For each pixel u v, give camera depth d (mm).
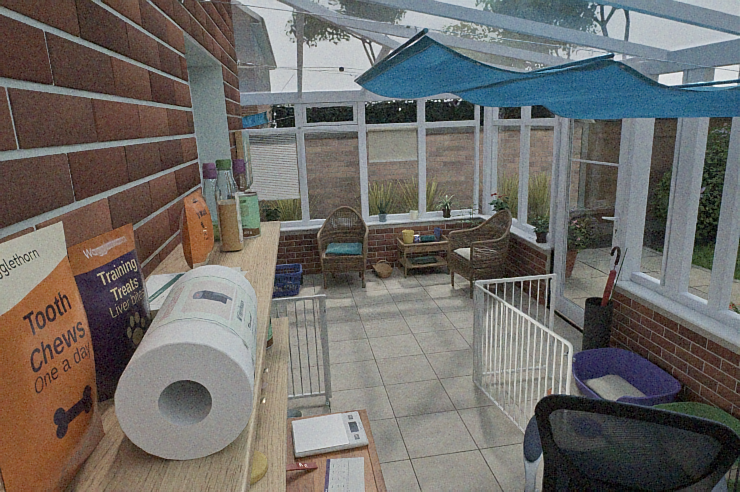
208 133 2251
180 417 409
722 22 2288
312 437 1440
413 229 6151
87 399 382
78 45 689
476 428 2937
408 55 1734
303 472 1325
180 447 403
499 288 5325
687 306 3108
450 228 6225
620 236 3638
